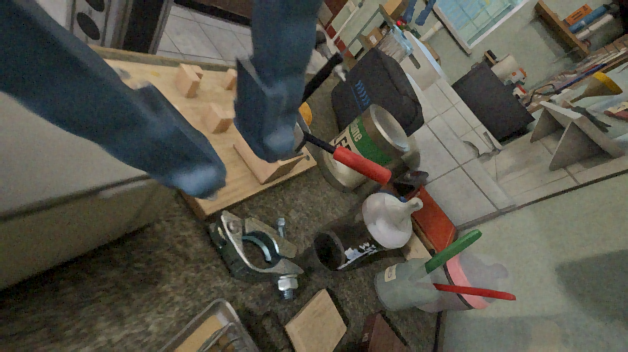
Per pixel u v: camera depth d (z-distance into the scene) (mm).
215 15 2099
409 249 518
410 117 515
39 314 200
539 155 967
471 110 1440
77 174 150
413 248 523
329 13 3772
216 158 119
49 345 196
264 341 274
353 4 3558
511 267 534
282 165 330
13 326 193
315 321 302
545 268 487
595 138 687
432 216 694
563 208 617
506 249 592
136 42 856
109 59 336
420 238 614
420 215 650
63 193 142
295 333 282
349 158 297
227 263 281
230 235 271
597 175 651
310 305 308
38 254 175
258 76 107
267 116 111
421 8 3225
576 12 2575
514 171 963
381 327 357
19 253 161
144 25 831
